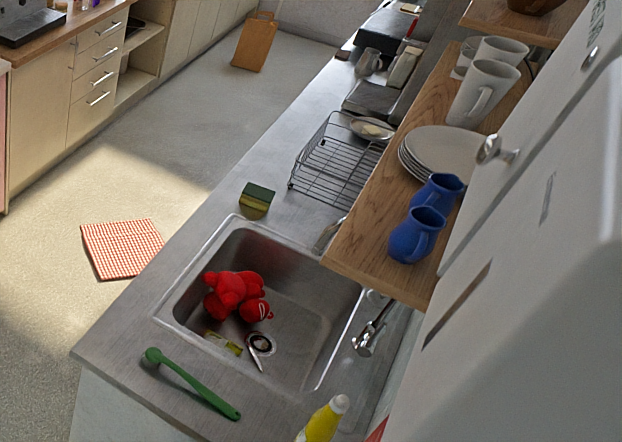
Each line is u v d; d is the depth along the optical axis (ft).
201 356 4.555
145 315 4.838
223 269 5.975
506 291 1.302
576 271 1.027
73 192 10.724
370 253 2.965
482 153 1.995
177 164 11.476
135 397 4.335
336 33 15.495
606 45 1.643
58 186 10.840
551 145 1.621
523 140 2.018
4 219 10.114
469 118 3.779
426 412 1.390
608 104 1.344
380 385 4.414
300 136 6.918
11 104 8.737
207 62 14.743
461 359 1.345
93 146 11.837
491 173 2.254
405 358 4.218
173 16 12.048
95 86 10.671
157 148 11.860
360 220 3.153
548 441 1.203
